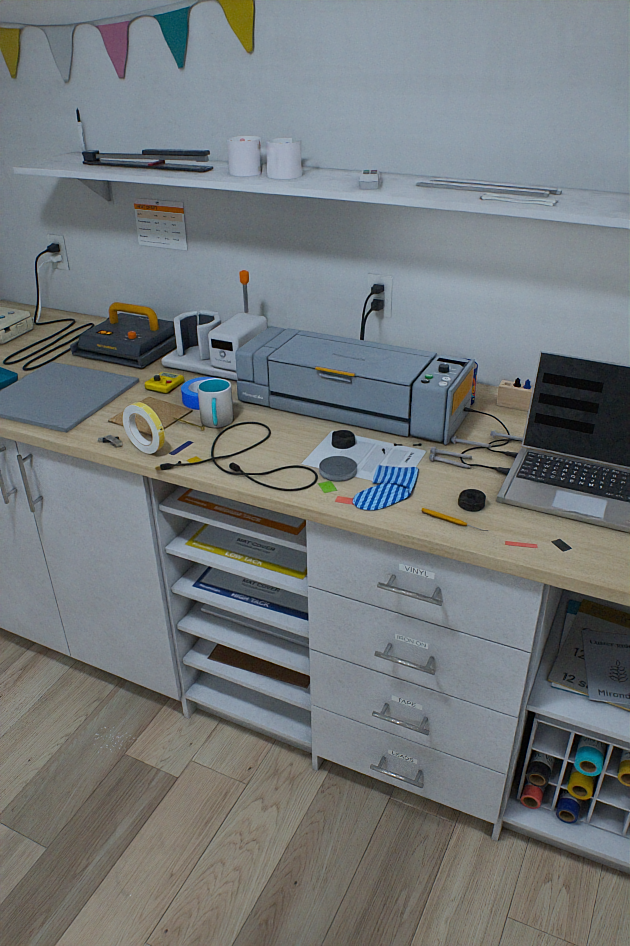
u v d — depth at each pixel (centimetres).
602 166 167.3
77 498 193.1
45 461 191.6
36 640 238.0
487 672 160.0
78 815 197.3
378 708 181.1
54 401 198.4
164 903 177.2
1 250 261.2
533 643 153.1
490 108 171.7
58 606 222.3
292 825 194.3
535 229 180.5
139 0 195.4
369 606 165.9
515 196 165.2
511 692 159.8
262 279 220.8
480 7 162.4
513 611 149.1
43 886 180.8
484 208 159.1
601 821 180.7
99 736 219.0
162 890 179.9
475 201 161.5
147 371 215.9
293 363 184.3
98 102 215.8
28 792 203.2
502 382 193.0
